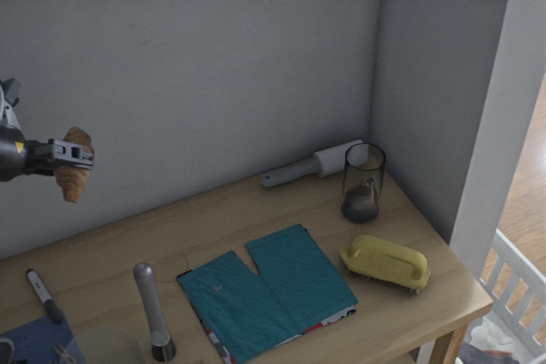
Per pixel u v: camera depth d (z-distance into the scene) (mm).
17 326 1102
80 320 1112
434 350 1314
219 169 1306
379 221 1264
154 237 1243
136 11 1006
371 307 1126
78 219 1231
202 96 1171
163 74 1105
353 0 1174
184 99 1158
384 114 1334
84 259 1207
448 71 1080
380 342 1076
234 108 1221
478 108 1036
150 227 1261
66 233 1240
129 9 998
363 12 1202
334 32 1204
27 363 1045
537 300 2203
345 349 1069
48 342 1077
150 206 1290
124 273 1183
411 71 1186
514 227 2439
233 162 1310
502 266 2083
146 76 1092
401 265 1141
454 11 1010
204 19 1069
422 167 1260
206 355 1064
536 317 1994
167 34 1057
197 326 1104
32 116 1044
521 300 2039
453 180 1172
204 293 1144
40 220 1191
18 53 962
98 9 975
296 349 1070
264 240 1227
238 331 1089
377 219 1267
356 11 1193
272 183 1300
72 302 1138
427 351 1550
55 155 828
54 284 1166
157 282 1169
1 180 822
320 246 1223
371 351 1065
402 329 1093
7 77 979
